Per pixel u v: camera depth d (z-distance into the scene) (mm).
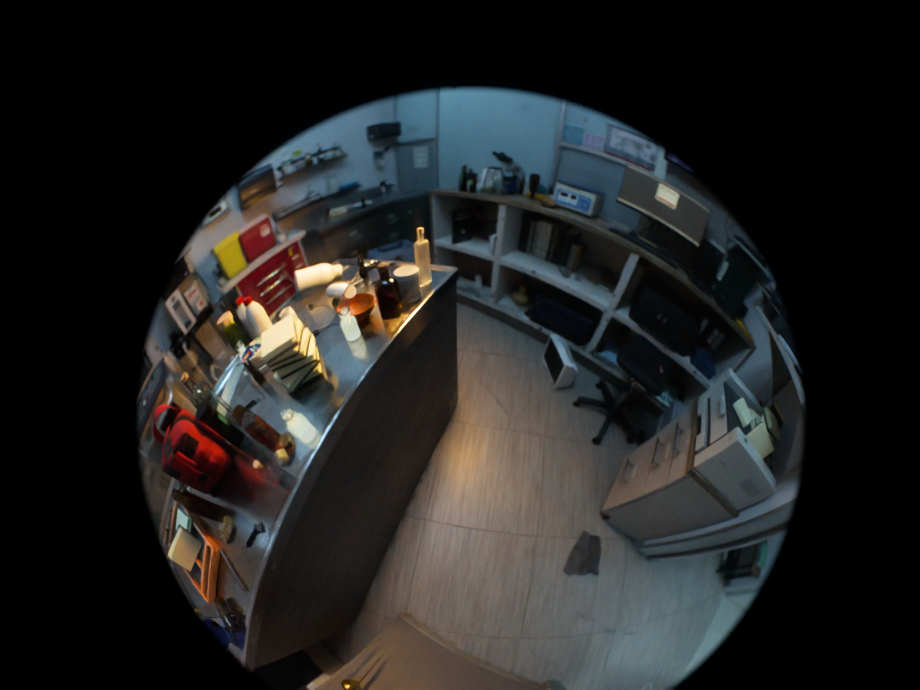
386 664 464
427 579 1080
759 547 607
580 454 1435
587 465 1401
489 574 1105
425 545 1167
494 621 977
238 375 565
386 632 678
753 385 630
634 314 1179
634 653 772
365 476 712
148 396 419
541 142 863
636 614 925
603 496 1308
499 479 1353
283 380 487
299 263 1268
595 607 987
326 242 1303
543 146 891
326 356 593
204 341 970
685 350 1069
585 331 1524
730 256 636
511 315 1818
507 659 856
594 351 1648
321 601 568
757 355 611
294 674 383
